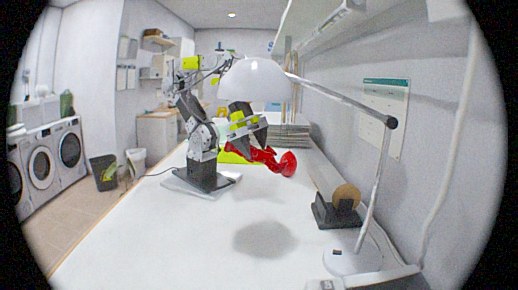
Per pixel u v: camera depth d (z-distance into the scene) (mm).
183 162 960
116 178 2389
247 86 318
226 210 624
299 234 529
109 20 2110
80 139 2446
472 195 240
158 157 3137
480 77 220
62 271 261
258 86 317
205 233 512
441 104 350
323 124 1305
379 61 629
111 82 2317
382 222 566
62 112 2157
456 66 285
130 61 2612
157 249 427
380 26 508
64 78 2280
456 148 105
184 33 4577
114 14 2093
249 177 859
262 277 386
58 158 1971
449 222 291
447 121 332
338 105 1050
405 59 479
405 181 482
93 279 284
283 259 440
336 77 1079
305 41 581
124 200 599
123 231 460
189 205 629
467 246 219
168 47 3586
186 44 4060
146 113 3160
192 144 724
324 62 1295
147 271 356
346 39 771
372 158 684
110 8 2065
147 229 490
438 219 328
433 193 363
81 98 2359
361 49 762
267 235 523
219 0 3187
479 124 235
